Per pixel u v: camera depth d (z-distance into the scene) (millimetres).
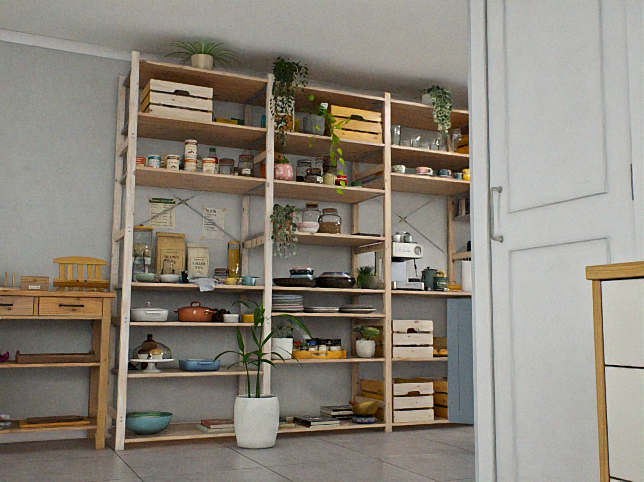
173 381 4571
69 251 4388
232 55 4698
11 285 4232
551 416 2009
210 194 4805
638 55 1787
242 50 4611
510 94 2250
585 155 1947
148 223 4610
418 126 5487
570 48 2023
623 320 1246
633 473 1211
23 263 4272
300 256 5036
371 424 4563
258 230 4923
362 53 4646
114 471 3339
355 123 4774
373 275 4740
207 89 4374
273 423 3990
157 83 4246
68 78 4495
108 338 3993
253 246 4677
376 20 4144
